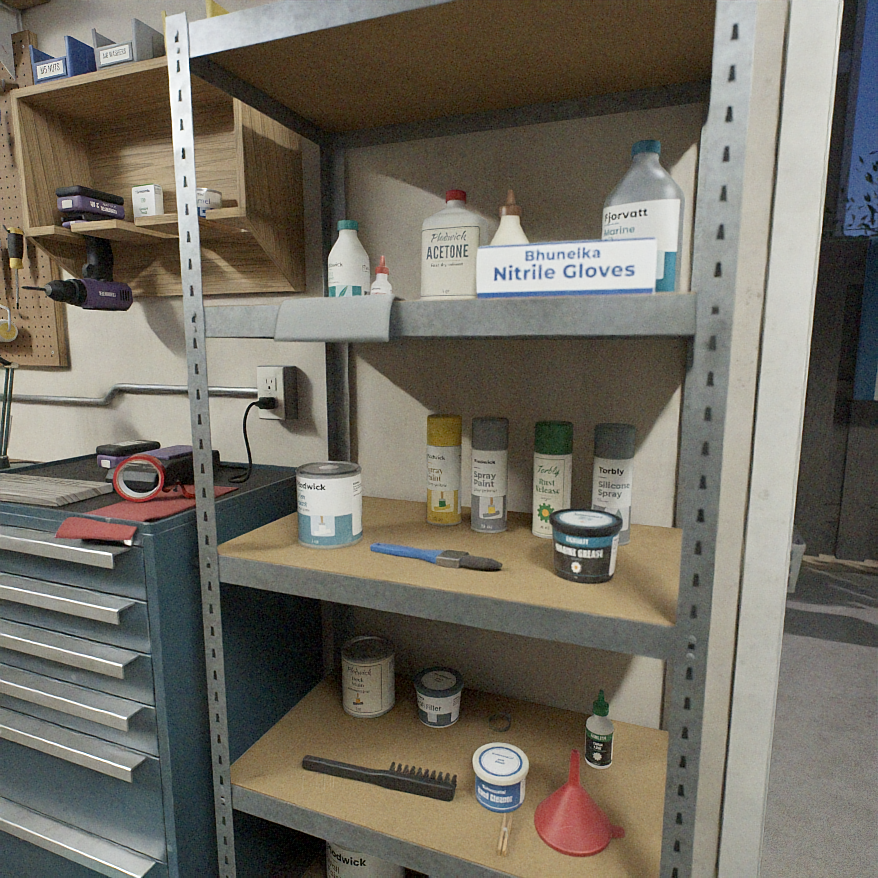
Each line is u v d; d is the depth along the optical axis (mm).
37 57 1260
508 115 1080
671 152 1008
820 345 3262
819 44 904
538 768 1034
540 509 1015
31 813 1134
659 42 845
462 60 899
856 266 3200
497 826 909
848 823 1551
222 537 1066
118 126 1396
